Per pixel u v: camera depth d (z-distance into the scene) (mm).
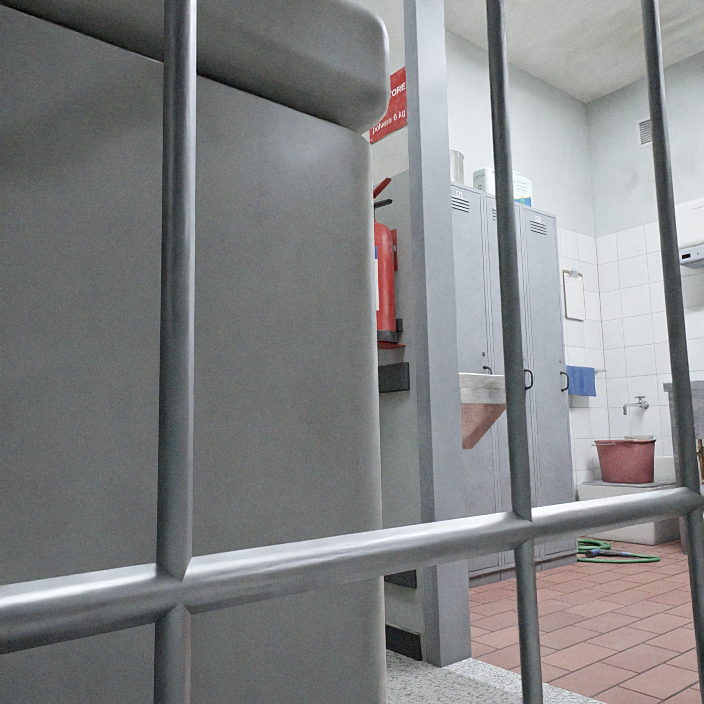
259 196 246
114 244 209
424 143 2042
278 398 241
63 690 186
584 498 3990
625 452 3892
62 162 202
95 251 205
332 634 244
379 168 2193
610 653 1928
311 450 248
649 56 155
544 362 3249
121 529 200
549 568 3100
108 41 234
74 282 200
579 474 4131
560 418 3279
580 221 4482
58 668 185
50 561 187
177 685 66
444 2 3567
